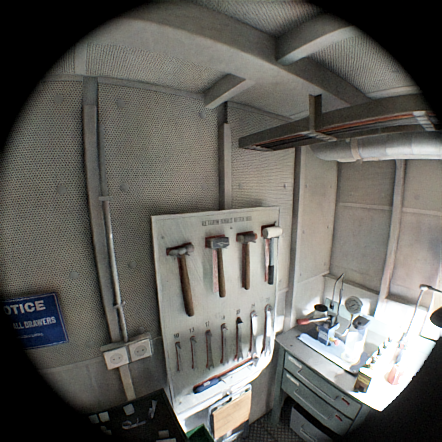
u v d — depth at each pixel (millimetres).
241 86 648
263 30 447
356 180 1406
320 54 532
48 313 635
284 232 1299
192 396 1004
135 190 785
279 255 1307
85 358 758
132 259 817
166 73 650
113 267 721
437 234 1041
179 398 960
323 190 1468
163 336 859
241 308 1092
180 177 875
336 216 1598
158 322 920
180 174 873
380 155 867
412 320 1075
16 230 583
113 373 860
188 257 873
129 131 738
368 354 1113
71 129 632
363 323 1056
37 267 634
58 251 667
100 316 776
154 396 896
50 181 624
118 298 746
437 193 1000
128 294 828
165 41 352
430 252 1082
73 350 729
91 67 557
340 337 1315
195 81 718
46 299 628
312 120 612
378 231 1343
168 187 854
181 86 753
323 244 1576
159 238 791
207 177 945
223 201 980
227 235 967
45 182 616
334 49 498
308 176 1348
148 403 856
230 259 999
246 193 1084
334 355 1147
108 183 728
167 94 788
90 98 668
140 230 818
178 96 813
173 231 818
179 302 881
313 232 1475
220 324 1028
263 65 447
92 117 631
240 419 1209
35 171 593
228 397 1139
